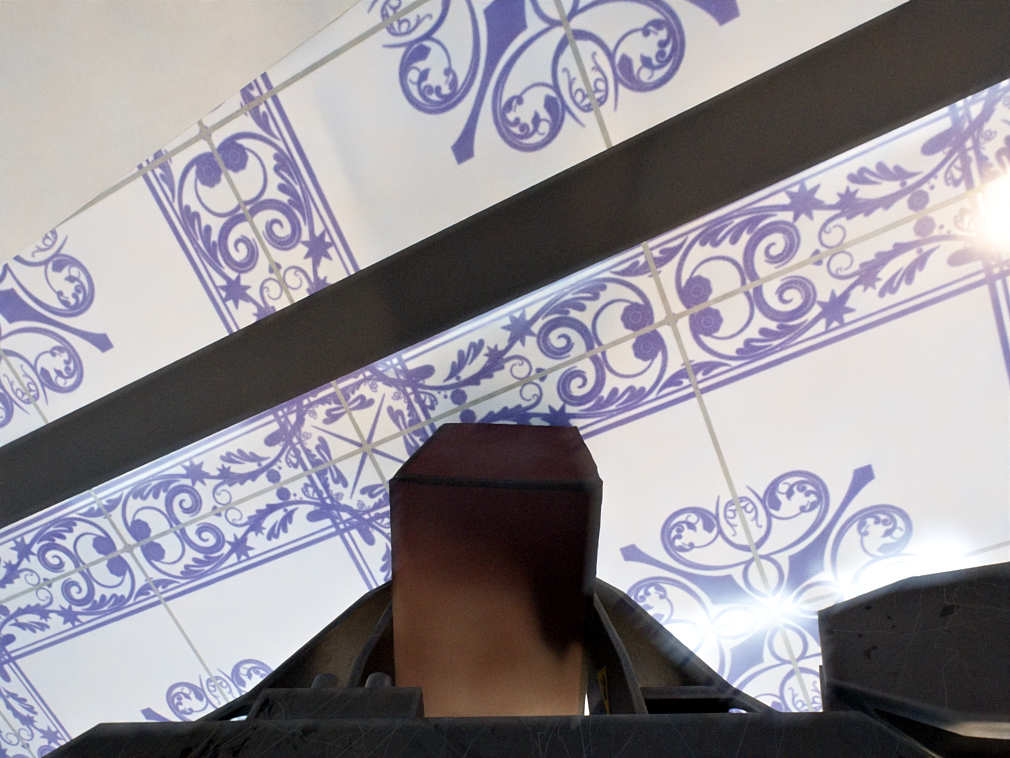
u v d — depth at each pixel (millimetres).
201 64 112
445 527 79
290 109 113
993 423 115
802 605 131
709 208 109
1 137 120
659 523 129
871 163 104
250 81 112
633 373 120
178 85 113
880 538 124
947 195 104
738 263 111
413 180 114
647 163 108
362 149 113
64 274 128
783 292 112
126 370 133
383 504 136
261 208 119
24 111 118
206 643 154
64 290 129
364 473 134
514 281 117
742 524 127
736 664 137
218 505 141
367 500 136
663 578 133
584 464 88
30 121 119
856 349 114
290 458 135
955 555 123
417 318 122
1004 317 109
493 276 117
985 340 110
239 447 136
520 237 114
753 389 118
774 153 105
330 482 136
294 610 148
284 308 124
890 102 101
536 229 114
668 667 86
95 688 164
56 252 127
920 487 120
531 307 118
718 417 121
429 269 118
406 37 107
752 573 130
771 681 138
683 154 107
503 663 84
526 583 80
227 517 142
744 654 136
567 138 108
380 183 115
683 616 135
